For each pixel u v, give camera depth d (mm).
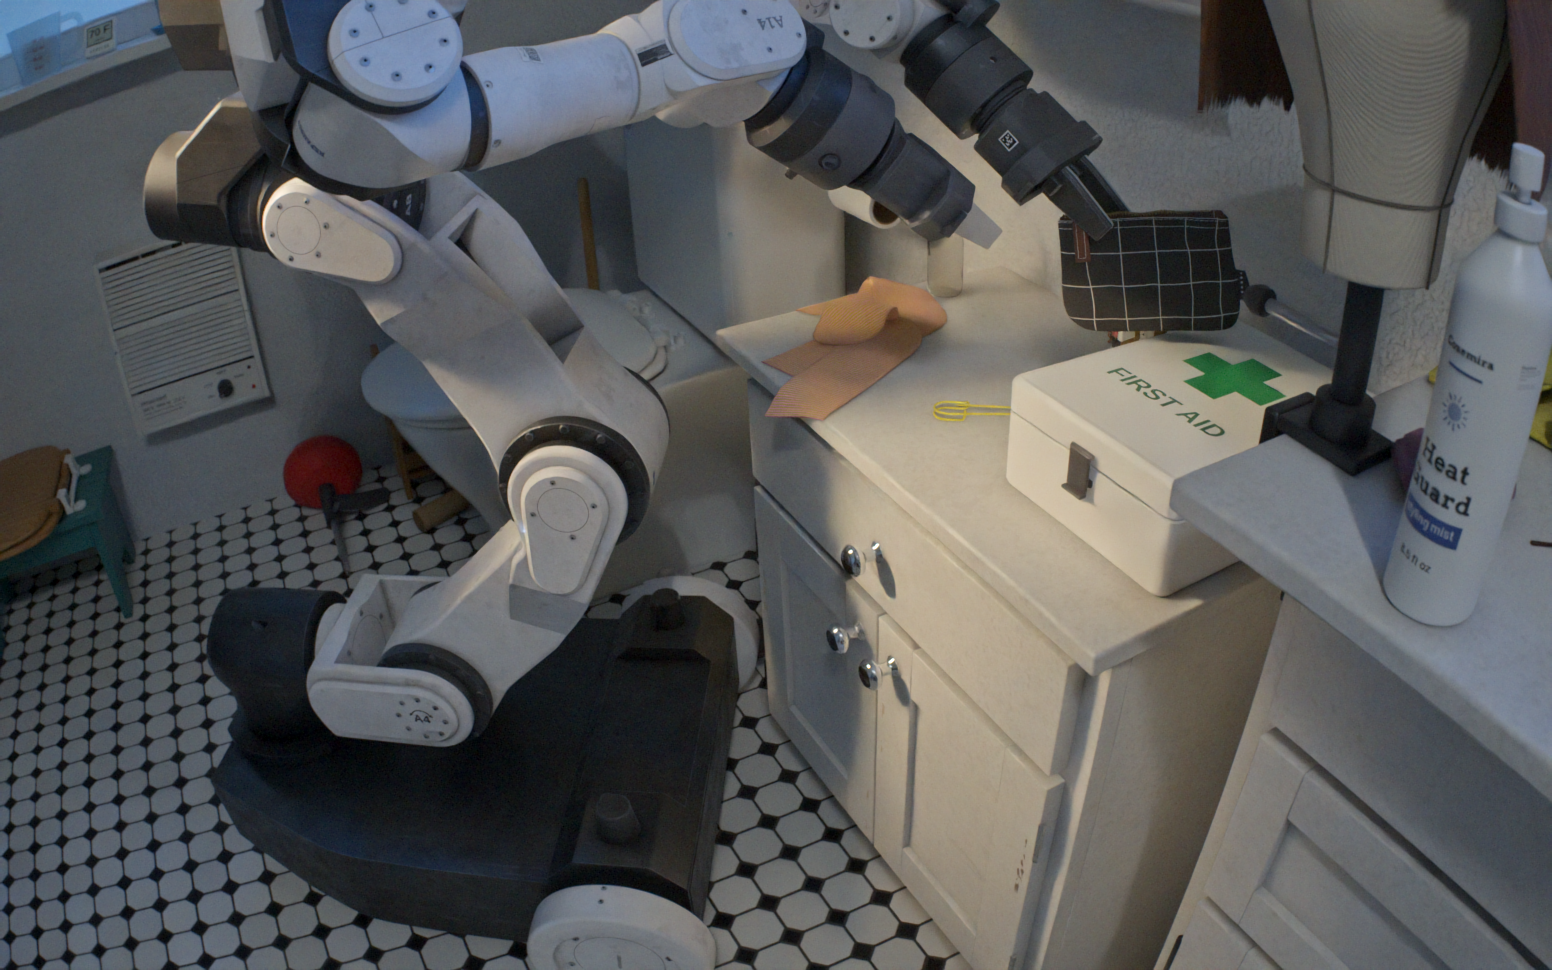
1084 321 896
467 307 920
